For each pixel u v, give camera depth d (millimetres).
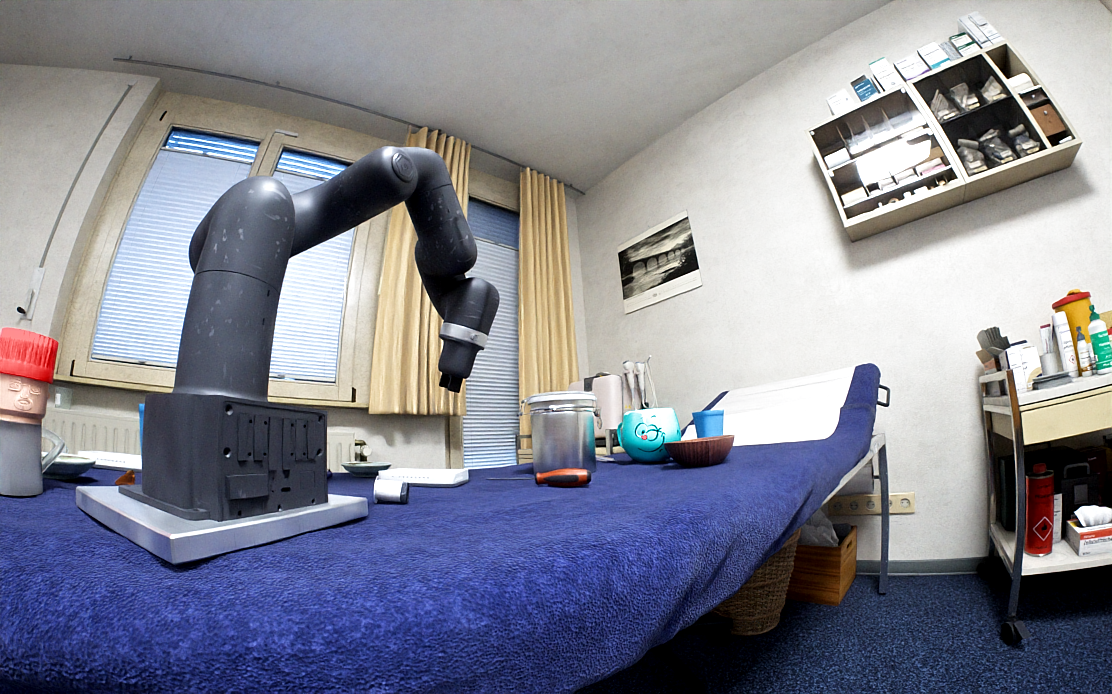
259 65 1198
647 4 1225
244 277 217
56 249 663
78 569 63
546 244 2325
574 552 207
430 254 512
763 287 1567
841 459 520
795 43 1305
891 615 697
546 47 1472
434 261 517
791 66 1394
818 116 1314
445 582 160
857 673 529
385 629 123
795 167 1432
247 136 1393
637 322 2191
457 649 134
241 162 1374
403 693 114
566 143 2189
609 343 2365
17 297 519
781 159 1489
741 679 663
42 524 74
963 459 812
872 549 1022
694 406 1819
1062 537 360
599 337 2446
